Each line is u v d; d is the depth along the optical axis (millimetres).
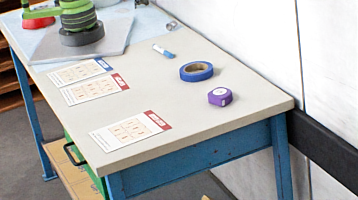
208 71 2310
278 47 2146
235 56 2474
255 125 2164
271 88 2189
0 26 3126
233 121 2052
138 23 2876
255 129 2170
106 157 1966
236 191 2900
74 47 2701
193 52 2528
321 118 2034
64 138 3516
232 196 2919
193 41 2619
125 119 2145
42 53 2697
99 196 3010
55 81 2478
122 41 2681
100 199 2988
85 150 2018
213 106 2140
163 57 2528
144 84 2351
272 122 2162
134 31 2802
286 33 2070
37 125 3501
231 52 2495
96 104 2272
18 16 3199
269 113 2095
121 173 2033
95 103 2279
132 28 2835
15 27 3069
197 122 2067
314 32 1918
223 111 2103
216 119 2066
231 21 2411
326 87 1952
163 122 2093
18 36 2959
